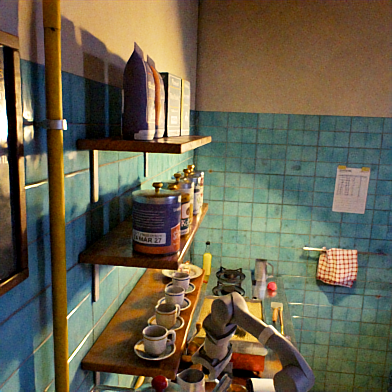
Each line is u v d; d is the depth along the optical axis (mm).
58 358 724
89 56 876
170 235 874
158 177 1637
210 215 2755
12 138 584
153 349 924
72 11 782
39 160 686
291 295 2788
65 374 735
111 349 971
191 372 1407
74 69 805
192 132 2566
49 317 756
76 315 883
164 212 856
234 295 1001
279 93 2565
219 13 2523
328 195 2640
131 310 1176
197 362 1147
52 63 633
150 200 847
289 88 2553
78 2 806
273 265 2766
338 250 2614
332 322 2788
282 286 2569
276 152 2630
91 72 892
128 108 833
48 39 626
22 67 620
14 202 601
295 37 2496
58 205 675
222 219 2751
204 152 2685
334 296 2754
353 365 2826
